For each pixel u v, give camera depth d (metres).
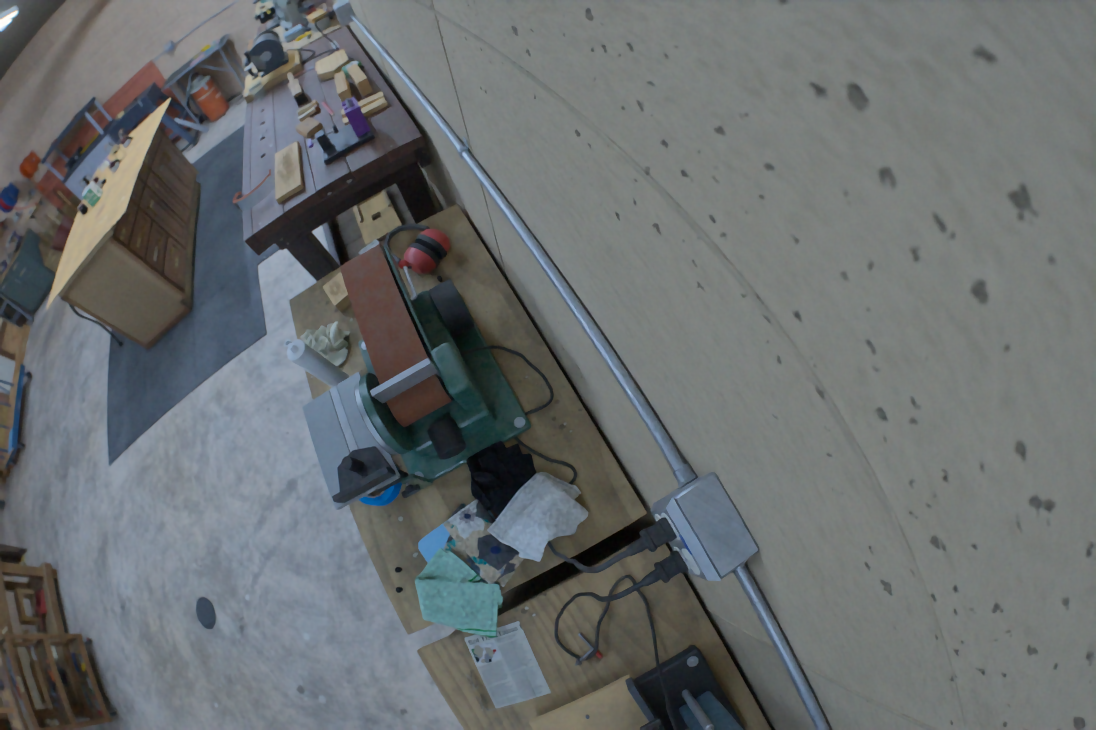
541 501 0.771
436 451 0.764
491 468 0.844
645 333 0.403
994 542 0.097
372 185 1.117
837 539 0.230
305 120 1.065
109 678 1.288
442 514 0.846
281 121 1.136
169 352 2.034
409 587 0.798
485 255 1.048
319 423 0.741
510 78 0.340
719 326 0.269
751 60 0.120
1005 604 0.089
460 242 1.070
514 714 0.694
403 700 1.366
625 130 0.237
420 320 0.790
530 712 0.694
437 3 0.365
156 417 1.886
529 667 0.729
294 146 1.023
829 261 0.149
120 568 1.577
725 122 0.158
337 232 1.796
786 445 0.254
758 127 0.142
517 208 0.598
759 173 0.160
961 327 0.096
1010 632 0.083
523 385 0.926
